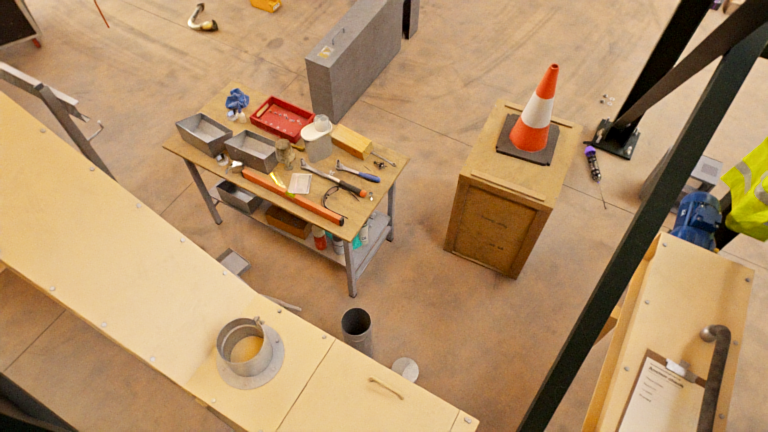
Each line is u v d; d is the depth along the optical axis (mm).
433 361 2844
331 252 2888
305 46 4365
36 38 4269
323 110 3773
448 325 2963
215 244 3260
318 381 1723
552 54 4324
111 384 2764
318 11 4642
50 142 1688
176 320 1748
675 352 1688
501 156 2640
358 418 1658
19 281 3106
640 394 1606
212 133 2700
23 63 4220
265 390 1706
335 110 3734
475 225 2896
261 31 4475
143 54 4293
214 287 1835
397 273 3151
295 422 1650
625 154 3661
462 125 3856
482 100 4008
